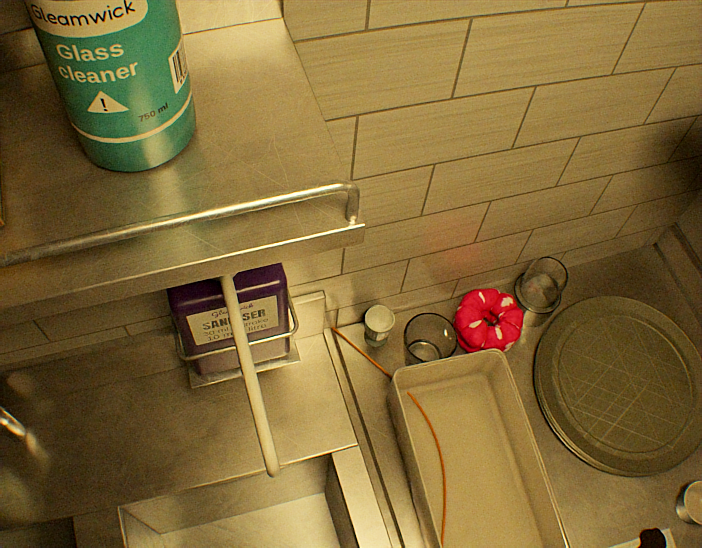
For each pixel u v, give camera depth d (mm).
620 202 964
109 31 308
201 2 462
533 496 865
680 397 966
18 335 782
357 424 948
